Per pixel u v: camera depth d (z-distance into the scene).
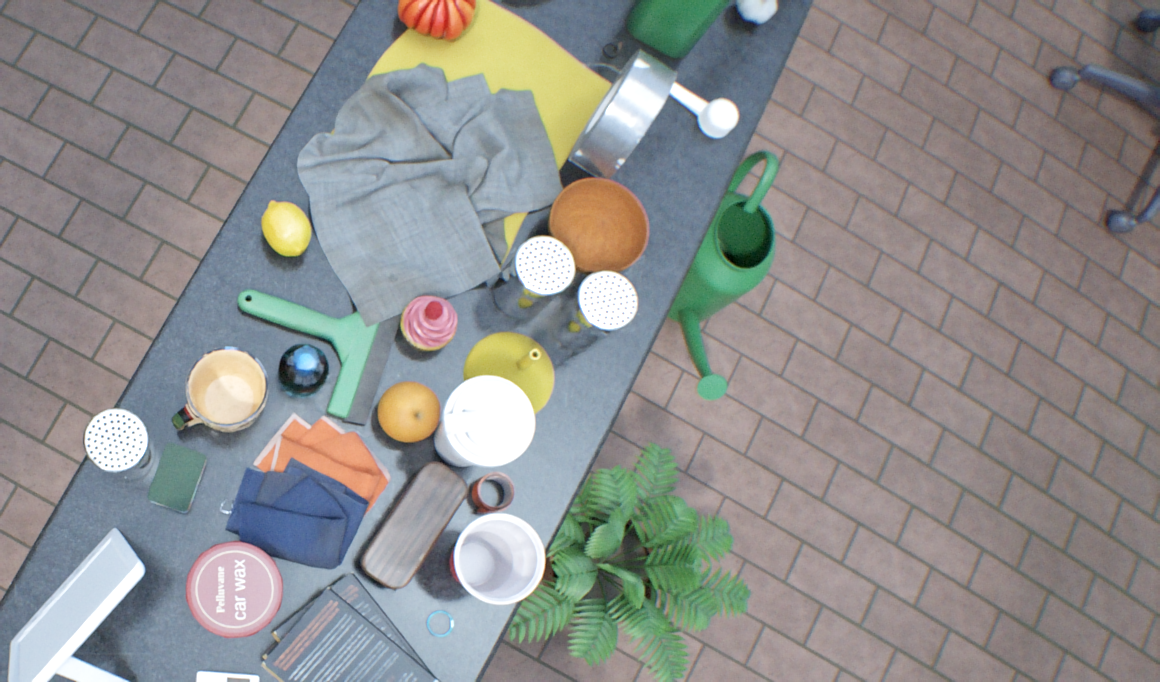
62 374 1.939
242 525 1.068
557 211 1.092
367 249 1.114
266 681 1.065
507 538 1.019
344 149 1.121
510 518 0.963
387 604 1.074
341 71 1.143
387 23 1.150
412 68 1.097
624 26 1.149
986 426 1.922
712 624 1.880
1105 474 1.910
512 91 1.131
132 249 1.967
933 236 1.969
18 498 1.913
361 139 1.106
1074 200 1.979
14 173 1.986
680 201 1.124
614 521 1.533
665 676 1.595
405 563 1.029
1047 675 1.863
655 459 1.631
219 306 1.111
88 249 1.968
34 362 1.942
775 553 1.895
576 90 1.139
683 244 1.118
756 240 1.829
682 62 1.144
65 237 1.971
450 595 1.074
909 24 2.026
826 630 1.877
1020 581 1.886
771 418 1.925
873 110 2.001
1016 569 1.888
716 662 1.872
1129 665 1.864
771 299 1.953
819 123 1.997
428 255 1.115
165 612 1.074
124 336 1.947
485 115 1.094
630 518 1.729
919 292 1.954
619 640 1.878
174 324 1.109
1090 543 1.893
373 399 1.089
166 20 2.023
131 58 2.014
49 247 1.968
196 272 1.117
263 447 1.093
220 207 1.976
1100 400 1.928
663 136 1.133
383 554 1.030
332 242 1.117
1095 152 1.993
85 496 1.088
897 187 1.981
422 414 1.033
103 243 1.969
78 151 1.991
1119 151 1.994
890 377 1.934
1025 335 1.944
